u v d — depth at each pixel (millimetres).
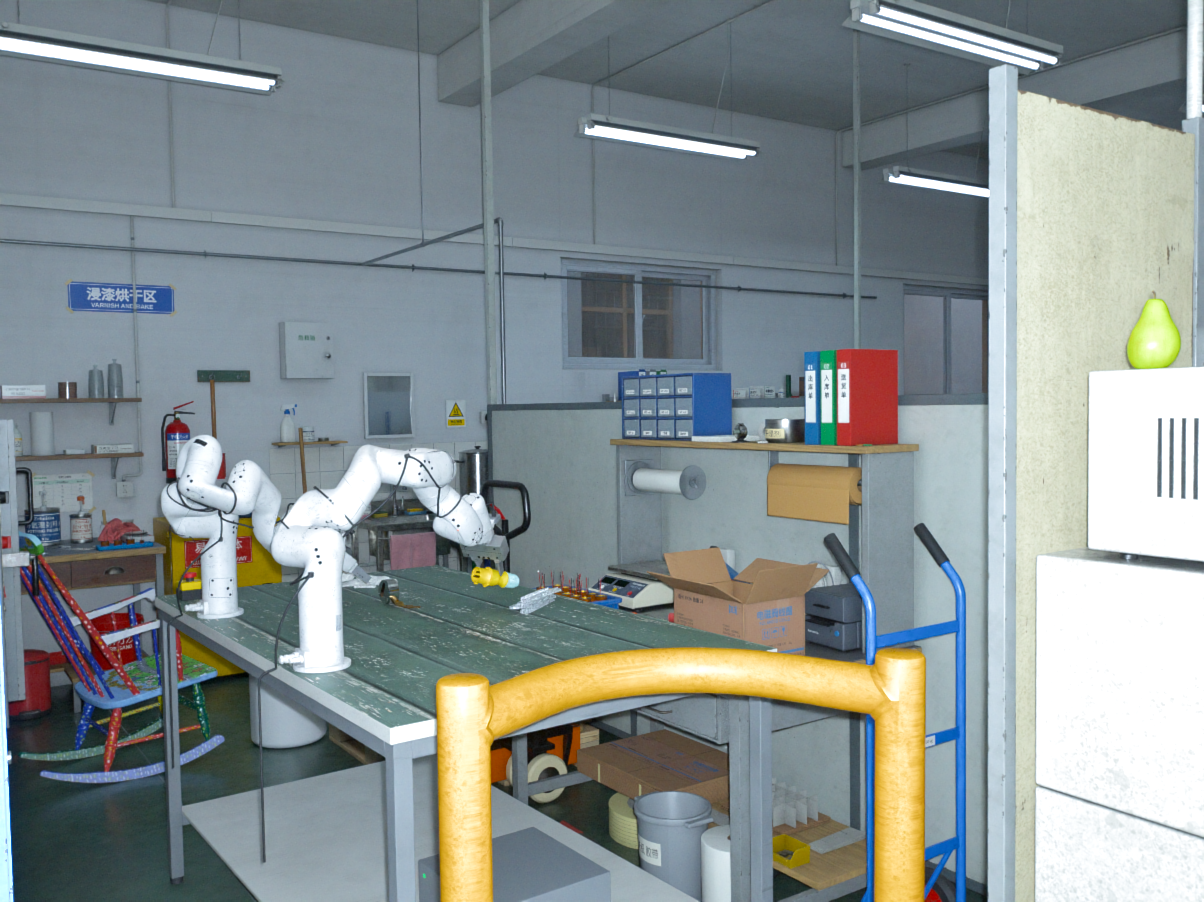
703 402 3581
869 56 7083
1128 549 1477
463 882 1565
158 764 4334
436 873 2521
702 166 8199
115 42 4506
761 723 2459
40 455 5554
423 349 6935
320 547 2296
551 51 5992
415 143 6859
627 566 3826
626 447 3899
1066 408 1690
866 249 9256
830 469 3095
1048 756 1571
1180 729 1407
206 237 6149
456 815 1560
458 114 7024
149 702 5419
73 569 5197
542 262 7421
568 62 7107
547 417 4722
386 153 6751
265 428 6374
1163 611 1420
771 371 8670
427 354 6952
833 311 9051
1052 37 6769
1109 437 1494
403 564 6280
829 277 9011
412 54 6829
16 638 3524
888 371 3018
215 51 6145
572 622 2803
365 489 2419
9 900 932
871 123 8771
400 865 1928
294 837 3099
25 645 5690
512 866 2552
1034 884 1681
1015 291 1597
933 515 2995
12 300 5606
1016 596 1631
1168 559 1505
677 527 3972
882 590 2949
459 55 6656
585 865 2551
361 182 6663
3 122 5558
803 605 2874
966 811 2942
